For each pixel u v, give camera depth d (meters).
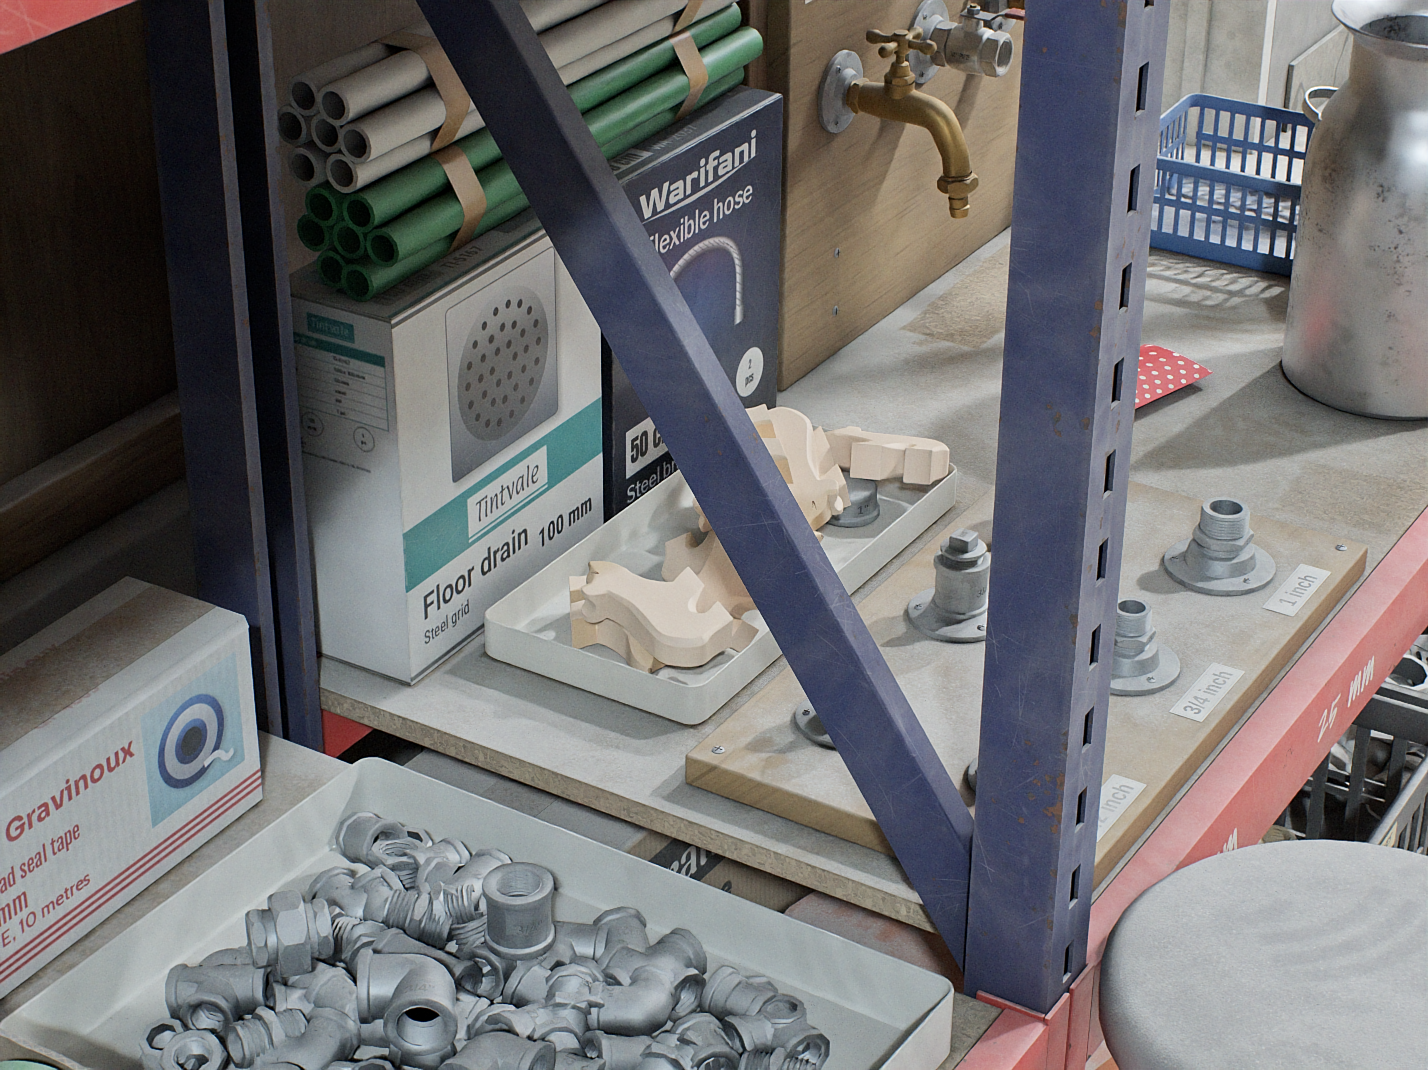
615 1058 1.443
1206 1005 1.486
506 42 1.468
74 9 0.680
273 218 1.648
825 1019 1.525
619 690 1.799
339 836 1.622
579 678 1.814
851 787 1.685
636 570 1.951
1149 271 2.413
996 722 1.464
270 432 1.736
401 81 1.687
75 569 1.951
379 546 1.782
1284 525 1.973
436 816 1.661
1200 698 1.774
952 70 2.310
